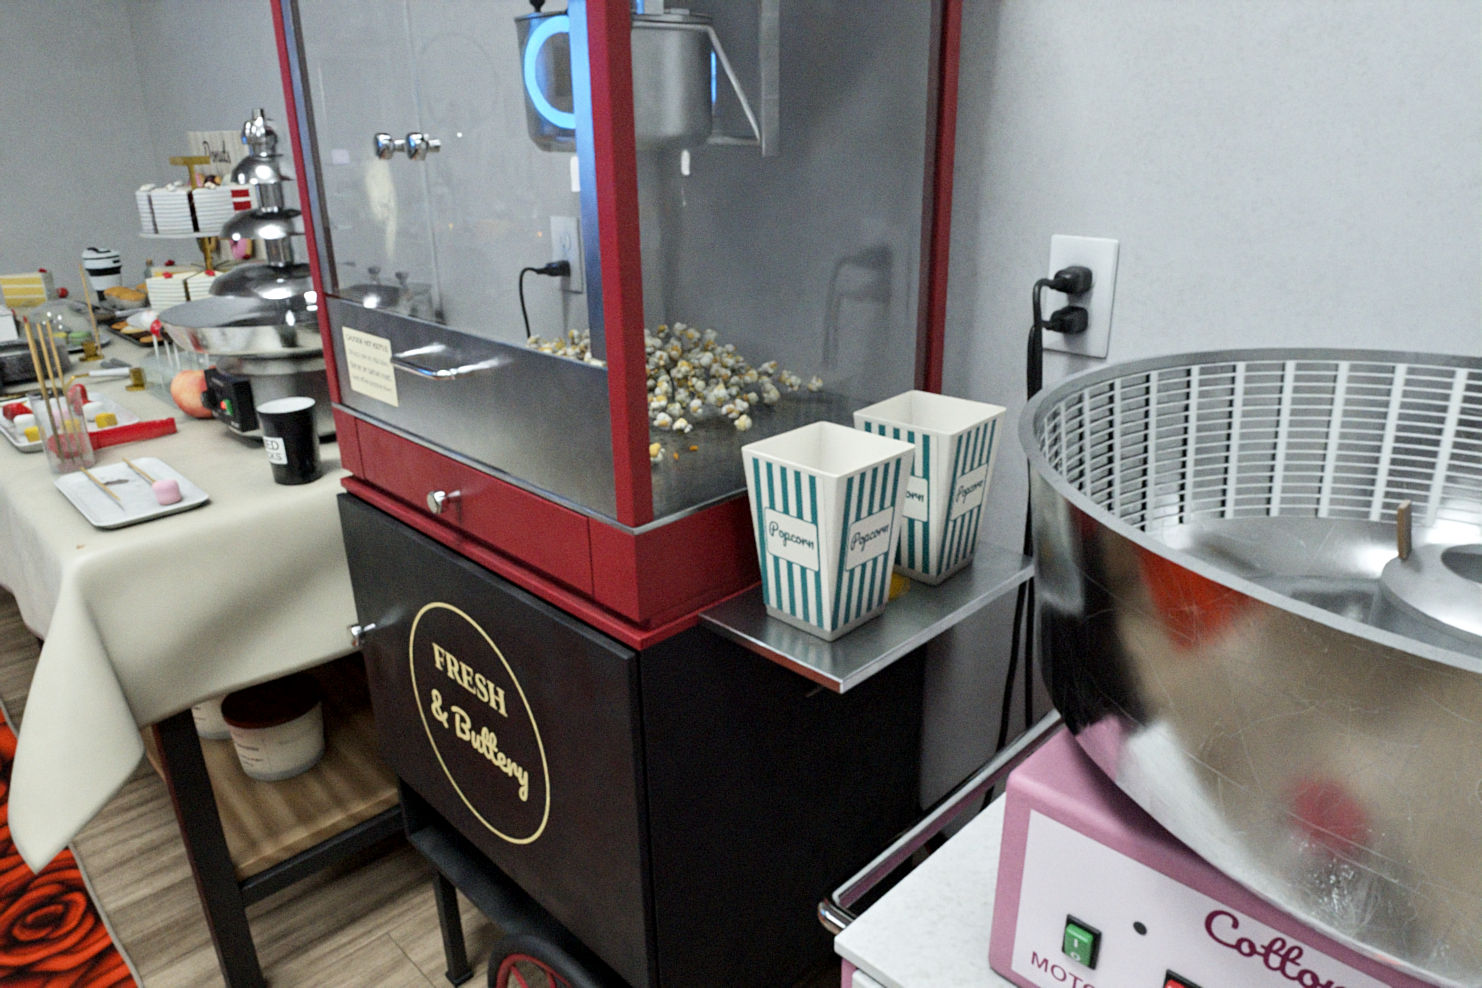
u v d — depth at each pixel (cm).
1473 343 75.3
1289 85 79.6
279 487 126.9
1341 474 75.4
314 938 154.5
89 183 278.3
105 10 270.4
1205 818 42.5
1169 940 51.1
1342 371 73.7
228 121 240.4
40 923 155.7
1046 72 93.8
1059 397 64.0
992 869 69.8
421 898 162.7
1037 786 55.1
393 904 161.5
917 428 84.3
